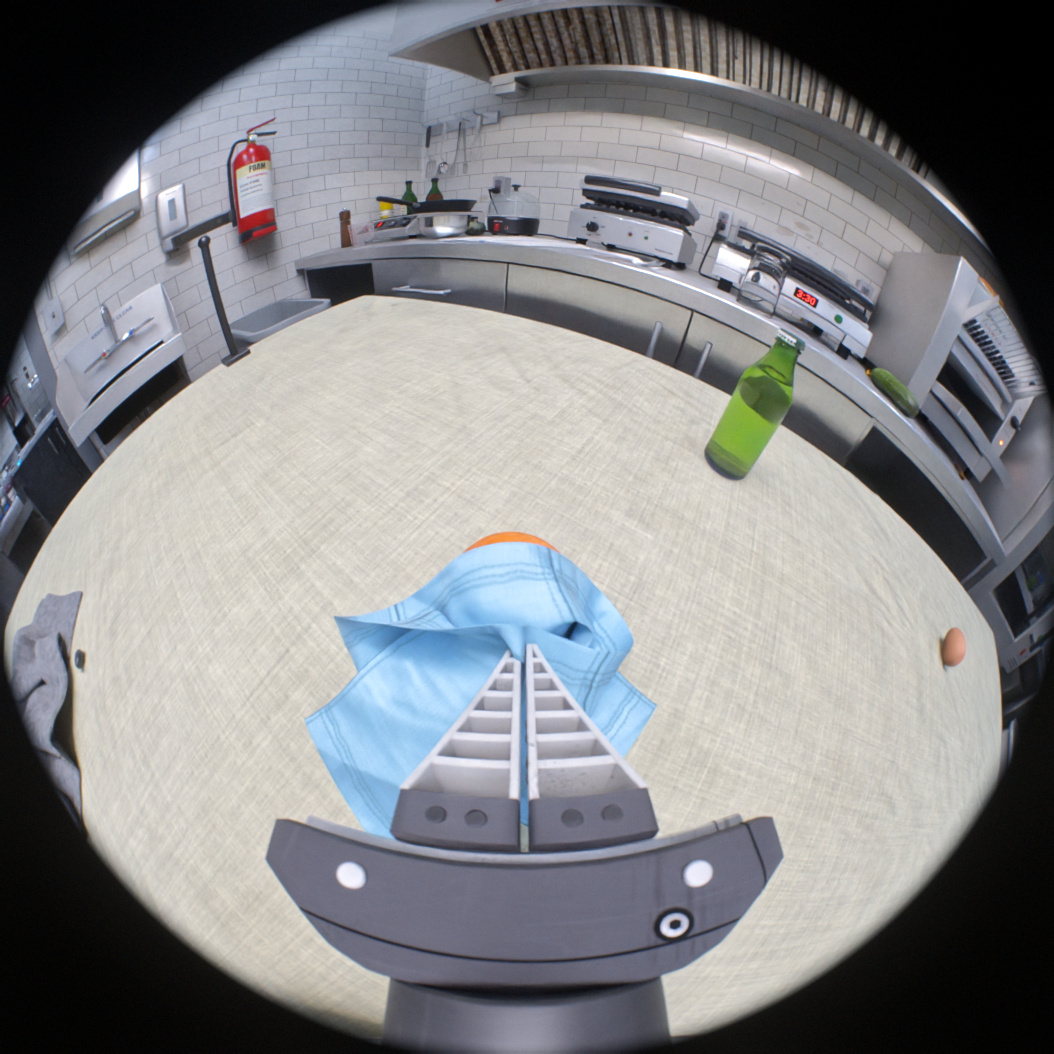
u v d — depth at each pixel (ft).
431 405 1.031
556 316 1.906
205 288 1.789
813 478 1.027
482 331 1.506
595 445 0.958
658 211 1.543
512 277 1.835
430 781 0.213
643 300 1.534
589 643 0.406
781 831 0.315
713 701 0.518
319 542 0.673
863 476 2.552
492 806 0.177
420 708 0.418
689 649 0.588
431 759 0.217
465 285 2.046
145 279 0.989
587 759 0.220
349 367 1.218
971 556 0.814
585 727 0.262
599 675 0.425
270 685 0.460
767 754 0.436
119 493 0.679
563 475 0.863
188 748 0.315
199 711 0.376
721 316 1.298
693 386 1.341
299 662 0.502
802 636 0.602
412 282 2.233
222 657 0.465
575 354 1.389
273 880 0.206
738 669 0.559
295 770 0.373
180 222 0.854
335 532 0.694
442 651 0.465
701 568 0.713
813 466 1.087
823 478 1.043
